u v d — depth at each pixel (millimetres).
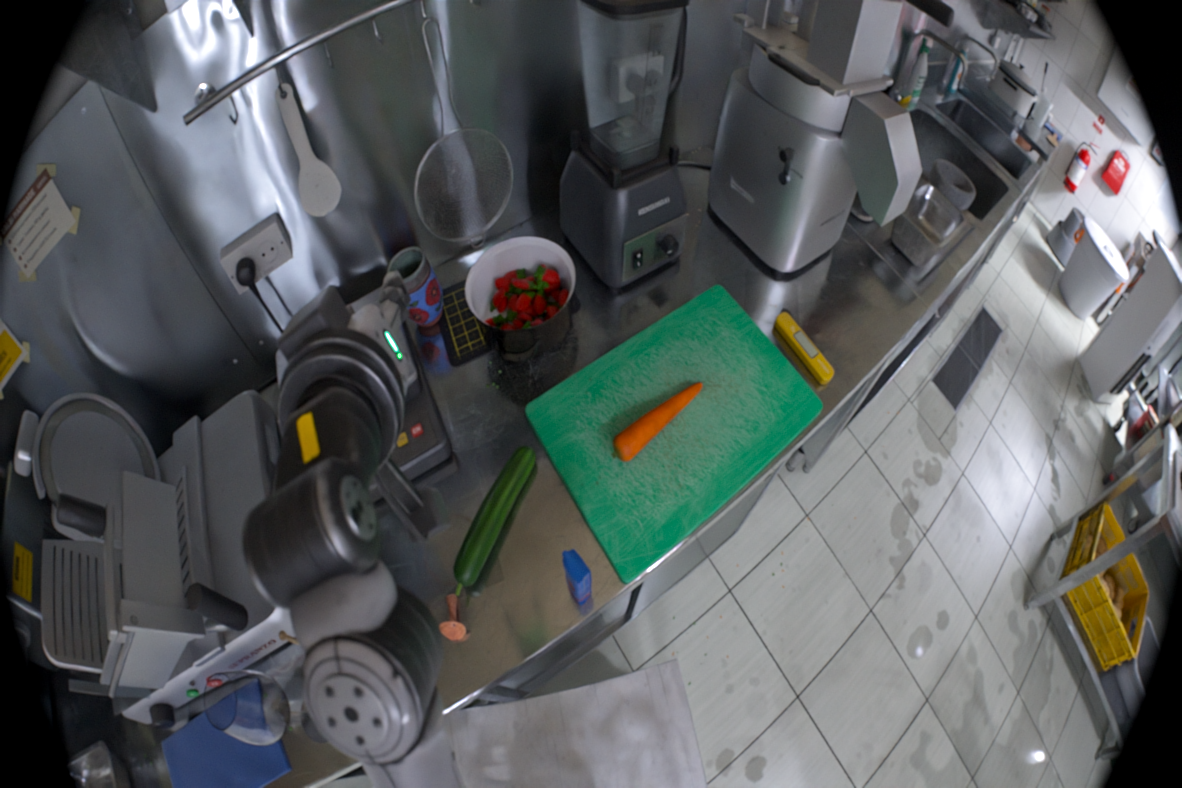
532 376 806
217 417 667
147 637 330
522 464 690
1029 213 2697
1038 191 2660
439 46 636
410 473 691
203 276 606
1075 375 1860
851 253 970
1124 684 789
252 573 130
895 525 1520
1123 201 1807
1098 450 1601
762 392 769
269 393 796
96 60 223
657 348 814
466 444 744
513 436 751
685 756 584
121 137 370
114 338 522
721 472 701
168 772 428
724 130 853
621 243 807
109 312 492
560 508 693
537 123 853
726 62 996
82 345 471
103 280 457
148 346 587
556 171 962
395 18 561
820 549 1497
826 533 1524
